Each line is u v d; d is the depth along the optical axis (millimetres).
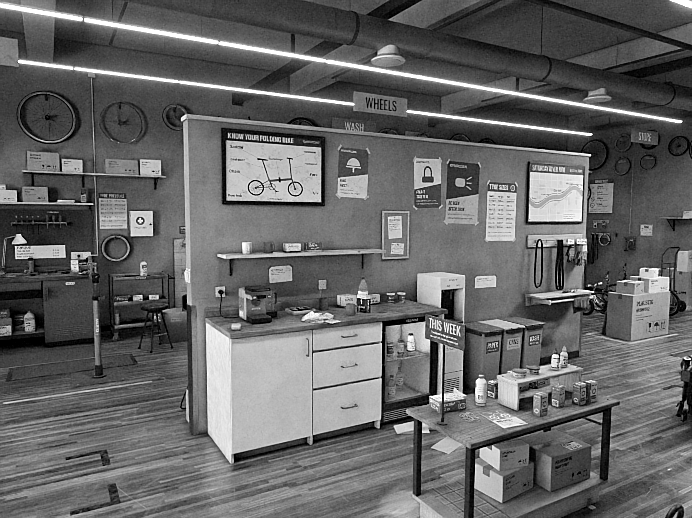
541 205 5664
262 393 3555
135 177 7425
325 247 4391
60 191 7026
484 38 6808
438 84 9213
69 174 6916
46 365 5727
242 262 4037
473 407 2872
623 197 10952
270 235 4136
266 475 3347
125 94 7336
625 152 10878
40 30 5654
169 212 7755
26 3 4928
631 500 3074
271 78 6793
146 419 4249
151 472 3379
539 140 11613
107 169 7029
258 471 3399
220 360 3621
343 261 4489
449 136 10318
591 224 11617
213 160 3866
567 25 6329
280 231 4176
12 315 6658
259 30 6553
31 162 6586
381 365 4037
